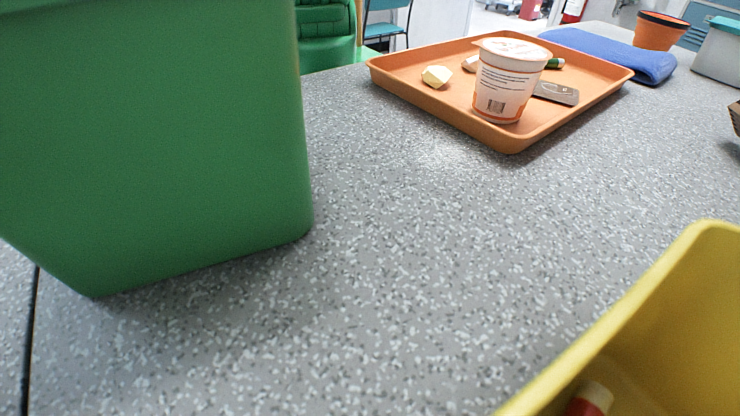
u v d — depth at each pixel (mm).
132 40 85
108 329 141
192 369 131
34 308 148
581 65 424
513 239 192
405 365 136
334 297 160
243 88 110
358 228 196
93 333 138
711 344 94
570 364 55
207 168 126
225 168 130
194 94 104
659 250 186
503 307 158
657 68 396
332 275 170
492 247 187
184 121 109
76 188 107
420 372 134
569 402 115
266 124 124
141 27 83
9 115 81
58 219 112
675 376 108
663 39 484
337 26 534
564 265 178
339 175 234
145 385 124
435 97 283
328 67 552
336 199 215
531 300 161
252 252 176
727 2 1220
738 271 83
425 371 134
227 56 100
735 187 239
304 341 143
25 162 92
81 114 91
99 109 93
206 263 166
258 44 102
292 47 113
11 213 101
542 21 4709
